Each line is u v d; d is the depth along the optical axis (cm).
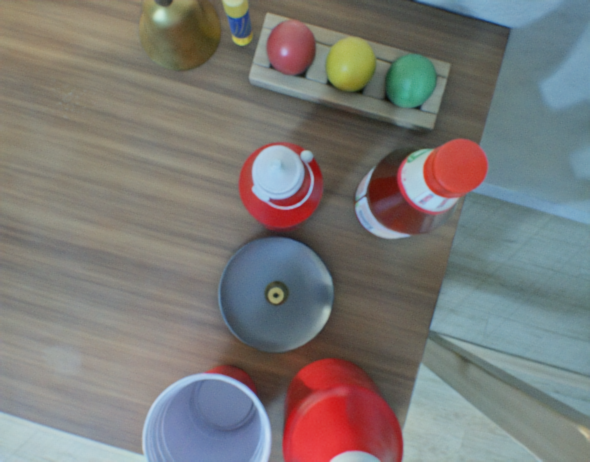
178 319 52.7
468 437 131.5
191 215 53.1
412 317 52.8
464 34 53.7
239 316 52.1
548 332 132.4
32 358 52.6
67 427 52.4
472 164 30.2
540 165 98.8
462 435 131.5
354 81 48.3
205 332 52.7
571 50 55.2
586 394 131.9
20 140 53.3
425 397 131.8
